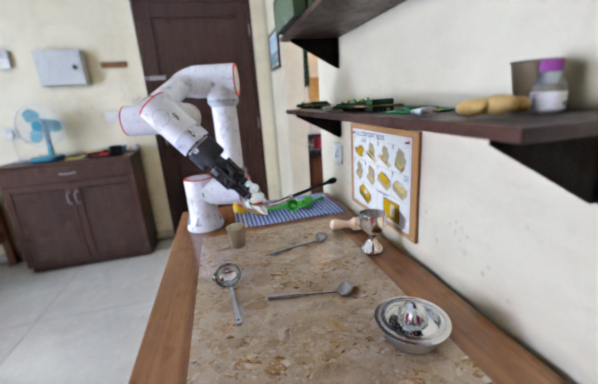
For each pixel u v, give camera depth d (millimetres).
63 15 2488
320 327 701
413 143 898
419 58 839
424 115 538
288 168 2797
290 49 2414
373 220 964
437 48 768
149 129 826
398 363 594
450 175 783
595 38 451
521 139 325
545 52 521
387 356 612
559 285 550
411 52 869
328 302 785
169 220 3111
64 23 2503
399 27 908
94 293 2267
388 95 1015
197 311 784
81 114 2692
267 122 3103
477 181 700
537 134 328
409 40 870
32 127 2423
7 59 2444
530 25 539
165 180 3004
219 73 1124
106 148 2807
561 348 562
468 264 762
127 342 1766
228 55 2863
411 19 850
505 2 578
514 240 627
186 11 2690
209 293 856
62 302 2184
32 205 2450
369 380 563
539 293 590
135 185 2597
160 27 2675
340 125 1449
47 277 2536
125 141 2831
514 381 545
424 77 829
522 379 548
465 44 682
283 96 2598
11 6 2396
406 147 933
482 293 730
